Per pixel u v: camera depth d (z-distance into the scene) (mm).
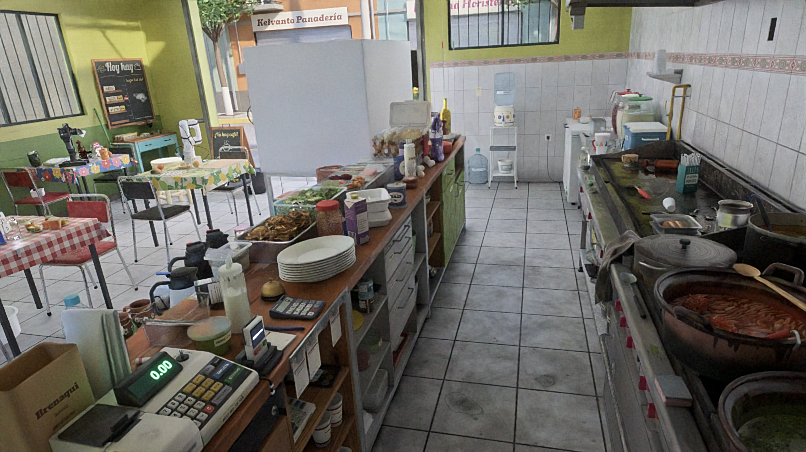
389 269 2329
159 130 7694
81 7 6314
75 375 1039
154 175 4707
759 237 1575
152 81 7524
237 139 6937
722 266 1544
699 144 3234
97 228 3422
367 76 3715
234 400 1118
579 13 3167
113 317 1148
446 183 3818
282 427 1355
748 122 2505
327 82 3753
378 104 3987
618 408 1588
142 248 4960
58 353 1065
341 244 1867
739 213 1923
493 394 2557
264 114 3982
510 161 6456
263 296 1653
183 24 7086
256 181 6694
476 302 3508
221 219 5756
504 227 4965
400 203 2559
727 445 1003
